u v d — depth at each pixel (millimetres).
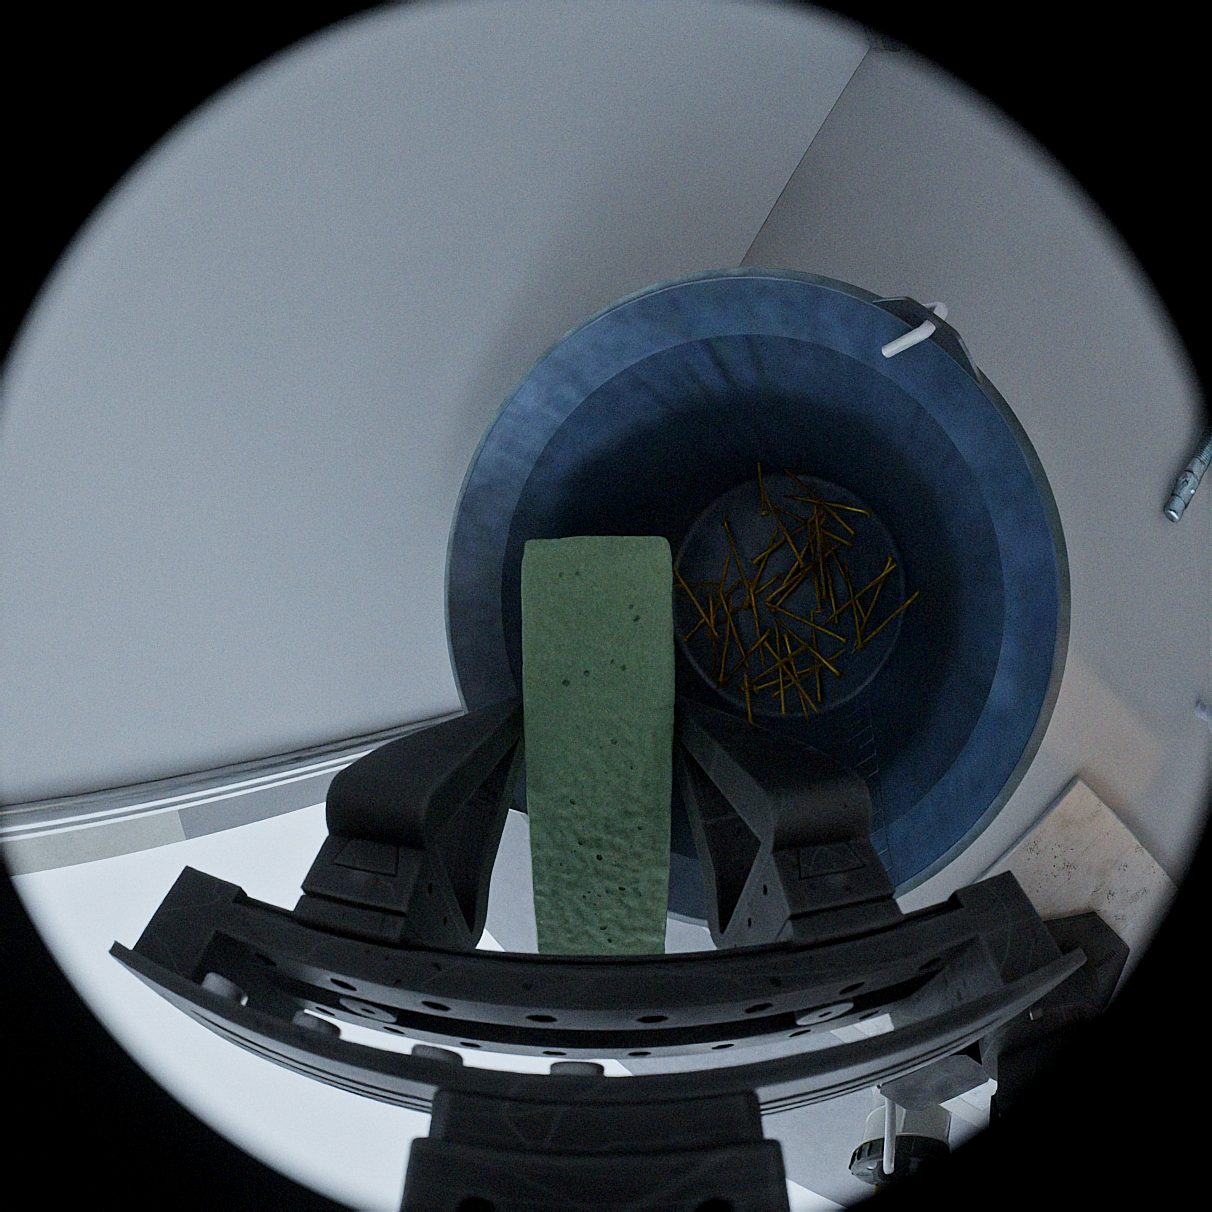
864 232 303
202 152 81
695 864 229
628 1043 55
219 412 174
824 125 291
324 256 164
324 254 163
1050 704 110
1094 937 183
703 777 114
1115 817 199
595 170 223
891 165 265
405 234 185
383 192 159
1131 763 200
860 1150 496
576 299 294
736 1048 58
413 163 156
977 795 132
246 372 174
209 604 228
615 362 238
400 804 66
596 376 246
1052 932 214
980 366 269
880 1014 57
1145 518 192
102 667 178
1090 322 193
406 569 343
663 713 119
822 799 67
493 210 206
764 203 338
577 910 117
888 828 173
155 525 176
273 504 230
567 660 120
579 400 259
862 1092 966
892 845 162
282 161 112
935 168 239
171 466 168
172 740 244
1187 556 165
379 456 268
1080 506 232
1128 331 168
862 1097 961
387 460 275
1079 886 211
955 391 132
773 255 360
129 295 102
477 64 126
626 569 120
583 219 248
